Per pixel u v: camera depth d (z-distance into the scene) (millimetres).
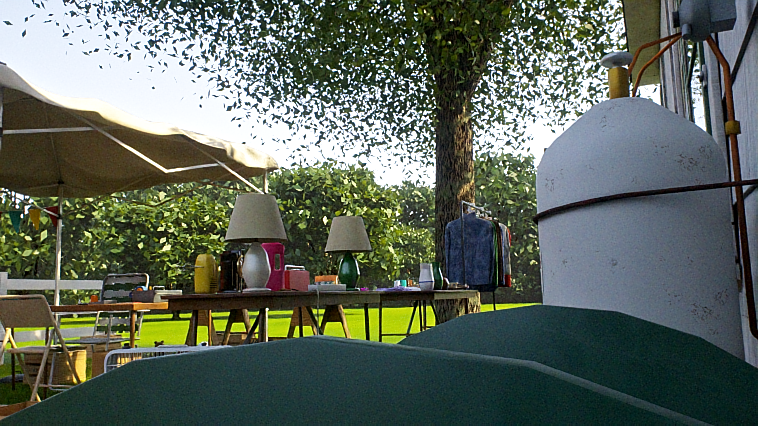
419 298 4676
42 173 5985
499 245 6457
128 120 3926
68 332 8787
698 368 345
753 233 1413
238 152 4977
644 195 930
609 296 944
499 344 388
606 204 959
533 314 382
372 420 120
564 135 1059
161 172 5921
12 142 5211
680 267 923
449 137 10409
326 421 124
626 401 104
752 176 1323
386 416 119
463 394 114
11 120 4977
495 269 6215
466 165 10405
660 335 354
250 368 132
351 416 122
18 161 5536
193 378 137
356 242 3611
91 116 4138
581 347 369
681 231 930
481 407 112
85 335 9044
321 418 124
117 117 3848
